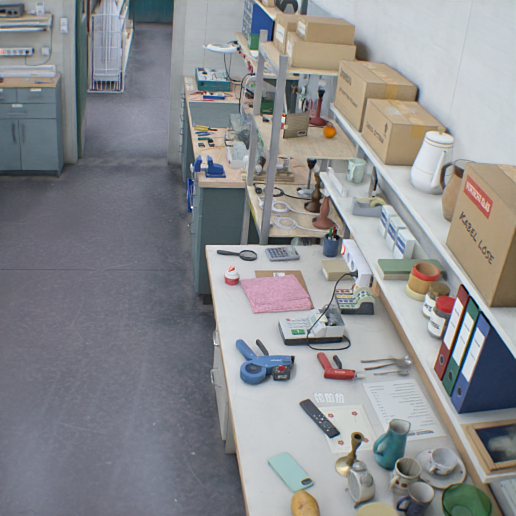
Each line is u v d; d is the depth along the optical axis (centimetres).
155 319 396.2
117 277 432.6
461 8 200.8
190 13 535.8
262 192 353.5
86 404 326.0
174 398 337.4
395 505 179.5
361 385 225.6
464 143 203.4
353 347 244.4
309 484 183.2
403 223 251.1
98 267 441.1
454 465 186.1
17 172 558.0
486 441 149.1
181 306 410.9
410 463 185.4
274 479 185.2
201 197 374.0
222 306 260.1
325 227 321.6
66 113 564.8
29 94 516.6
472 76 196.2
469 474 191.1
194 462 300.2
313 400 216.9
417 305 201.1
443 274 219.7
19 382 333.7
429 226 176.4
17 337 366.3
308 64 275.7
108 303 405.7
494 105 183.4
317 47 272.0
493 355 149.5
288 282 276.6
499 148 181.5
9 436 299.5
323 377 227.8
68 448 298.3
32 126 531.7
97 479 284.2
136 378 347.9
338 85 261.7
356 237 237.7
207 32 546.9
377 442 185.8
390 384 227.1
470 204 153.7
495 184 145.0
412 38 242.6
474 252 151.2
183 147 557.0
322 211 320.8
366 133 231.2
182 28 541.1
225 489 287.7
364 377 227.8
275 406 212.7
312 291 275.9
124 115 722.5
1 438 297.5
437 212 185.1
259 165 369.2
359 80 237.5
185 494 282.7
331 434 201.4
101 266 442.6
